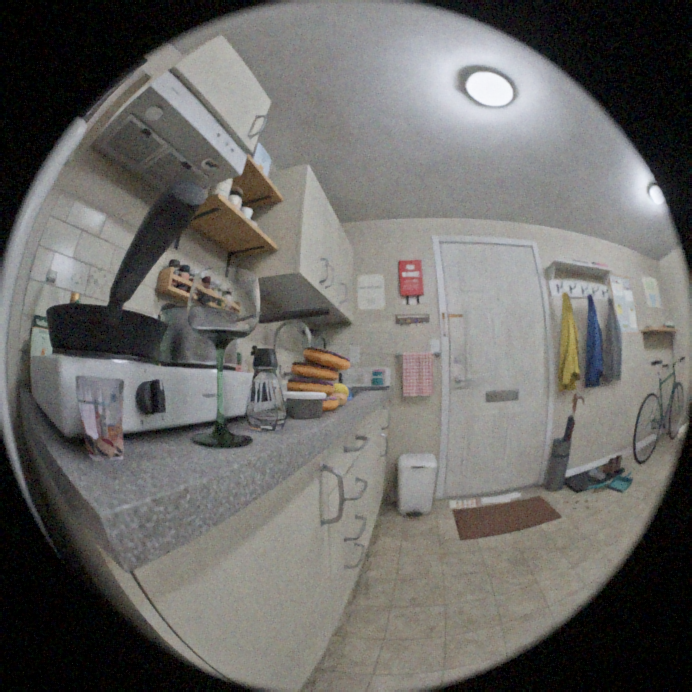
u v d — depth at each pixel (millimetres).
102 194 428
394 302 2159
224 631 134
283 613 266
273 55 584
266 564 266
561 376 1718
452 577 883
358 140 1291
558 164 1047
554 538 883
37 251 238
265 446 260
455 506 1731
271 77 742
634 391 1472
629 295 1560
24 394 188
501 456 1837
